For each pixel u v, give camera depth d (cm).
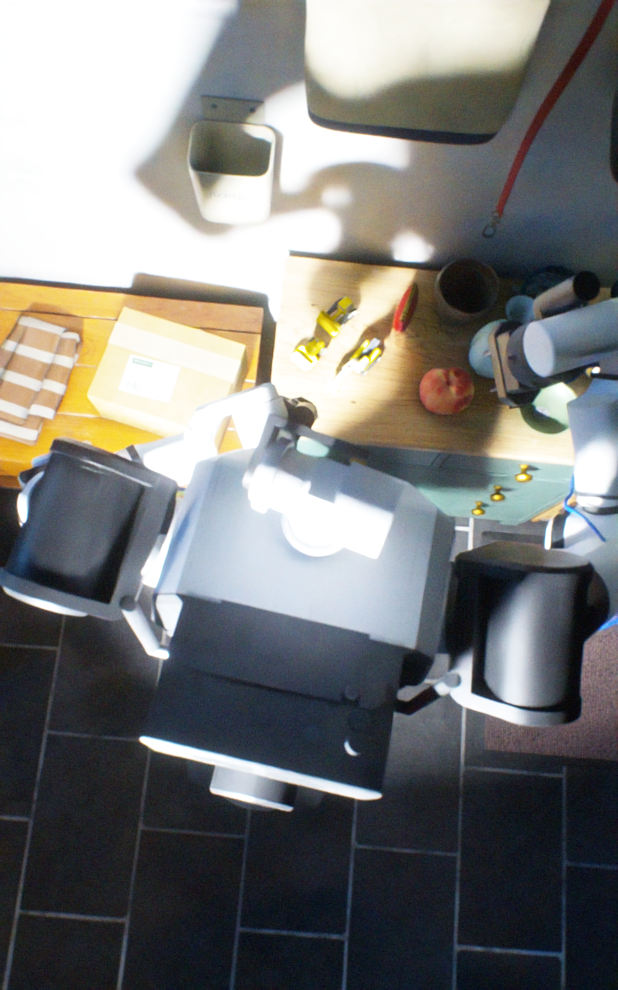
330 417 134.3
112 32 95.9
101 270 157.4
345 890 179.4
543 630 65.0
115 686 187.4
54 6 92.7
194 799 182.4
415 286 133.1
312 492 56.6
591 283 83.4
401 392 136.0
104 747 184.2
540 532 201.2
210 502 67.0
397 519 67.9
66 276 161.3
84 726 185.0
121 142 116.8
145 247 146.9
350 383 136.0
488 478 155.0
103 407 147.4
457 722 189.3
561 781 187.2
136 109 109.3
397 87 86.7
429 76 84.7
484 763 187.3
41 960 173.2
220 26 93.6
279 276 153.6
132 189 128.6
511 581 65.9
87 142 117.4
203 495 67.4
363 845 181.9
